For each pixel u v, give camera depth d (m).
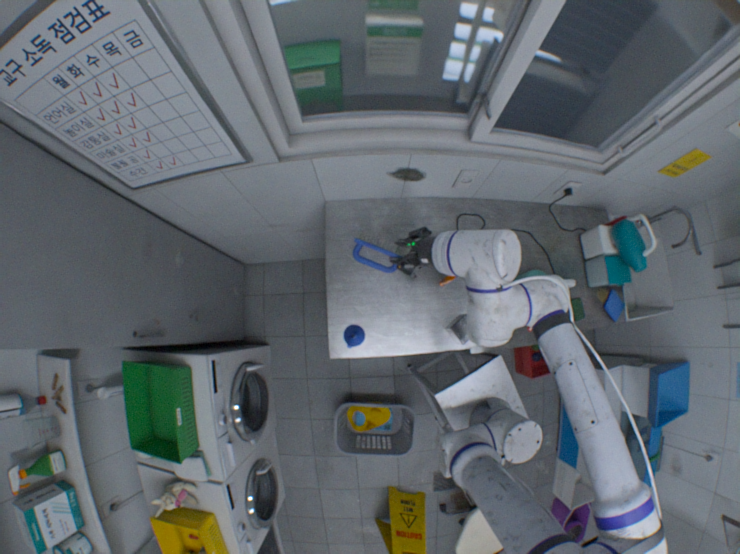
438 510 1.651
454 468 0.663
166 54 0.293
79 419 0.675
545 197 1.020
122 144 0.472
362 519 1.633
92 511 0.453
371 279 1.004
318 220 1.241
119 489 0.759
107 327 0.633
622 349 1.544
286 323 1.861
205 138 0.556
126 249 0.739
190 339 1.142
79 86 0.264
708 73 0.241
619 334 1.587
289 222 1.232
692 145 0.466
